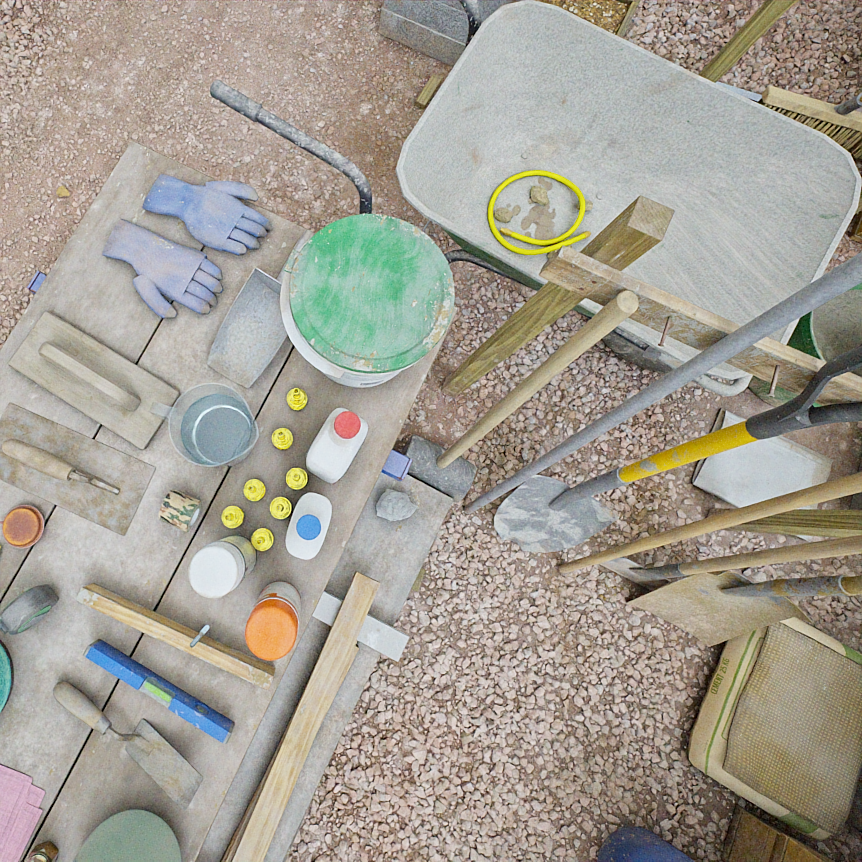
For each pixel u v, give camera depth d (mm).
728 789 1501
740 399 1694
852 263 606
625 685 1547
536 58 1319
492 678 1558
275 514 836
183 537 856
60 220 1814
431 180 1286
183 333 915
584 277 800
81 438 883
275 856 1363
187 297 905
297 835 1482
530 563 1607
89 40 1937
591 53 1265
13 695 816
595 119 1352
